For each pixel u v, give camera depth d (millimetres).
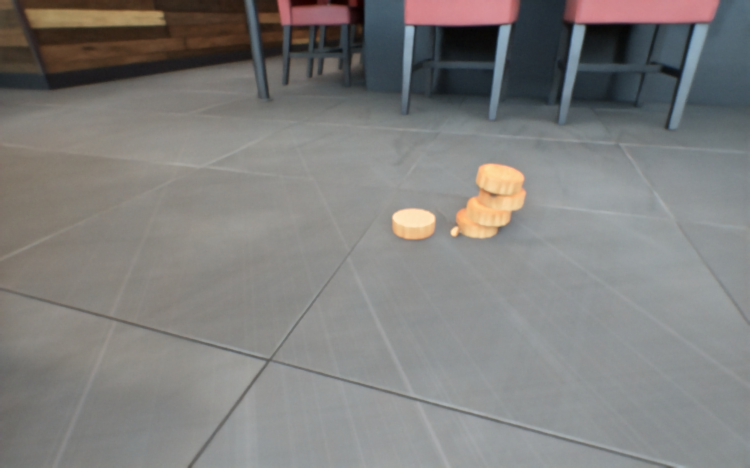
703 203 895
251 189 1010
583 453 387
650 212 861
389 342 524
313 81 2789
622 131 1462
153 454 394
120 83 2838
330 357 502
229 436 409
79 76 2724
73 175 1124
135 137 1486
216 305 599
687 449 389
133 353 515
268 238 781
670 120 1447
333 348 516
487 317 565
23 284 654
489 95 2179
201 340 534
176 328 555
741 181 1010
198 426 421
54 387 469
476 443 398
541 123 1591
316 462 383
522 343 519
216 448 398
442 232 791
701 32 1343
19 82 2620
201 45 3737
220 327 555
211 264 700
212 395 456
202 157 1255
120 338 540
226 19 4004
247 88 2536
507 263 688
